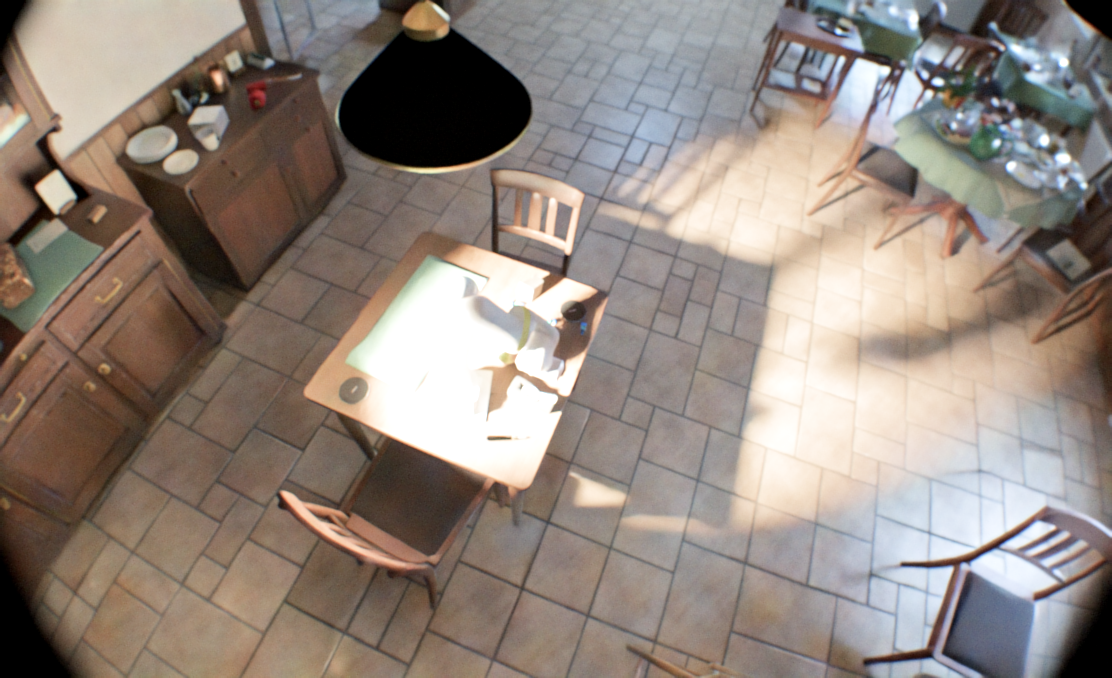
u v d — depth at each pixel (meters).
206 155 2.196
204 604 1.919
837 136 4.021
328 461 2.305
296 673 1.824
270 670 1.818
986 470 2.502
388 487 1.810
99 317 1.829
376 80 0.973
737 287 3.059
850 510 2.352
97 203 1.894
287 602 1.966
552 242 2.350
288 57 4.089
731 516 2.306
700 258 3.166
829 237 3.361
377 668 1.867
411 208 3.218
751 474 2.424
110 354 1.926
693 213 3.383
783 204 3.504
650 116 3.947
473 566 2.114
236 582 1.982
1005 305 3.161
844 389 2.721
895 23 3.701
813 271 3.179
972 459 2.534
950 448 2.563
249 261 2.639
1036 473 2.504
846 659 1.987
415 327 1.862
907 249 3.365
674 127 3.892
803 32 3.519
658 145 3.754
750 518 2.306
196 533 2.069
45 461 1.734
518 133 1.050
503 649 1.946
